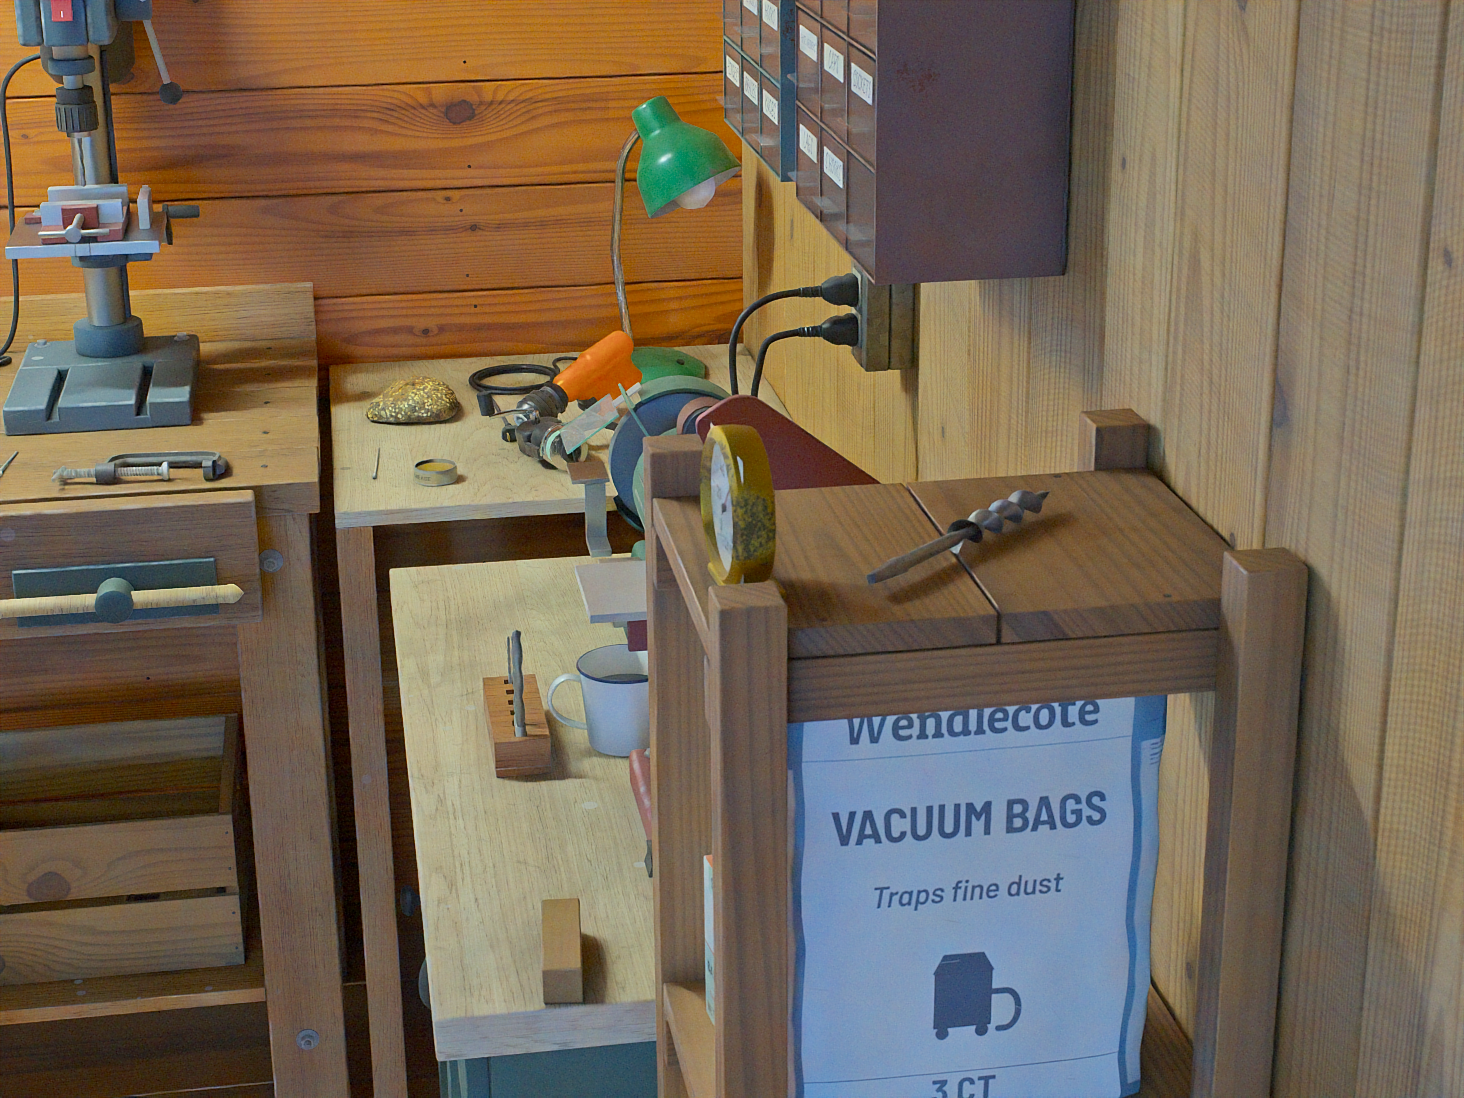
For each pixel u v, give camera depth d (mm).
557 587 2632
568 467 2607
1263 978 1476
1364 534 1327
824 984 1515
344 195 3192
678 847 1699
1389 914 1327
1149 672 1438
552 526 3387
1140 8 1635
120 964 2937
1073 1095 1571
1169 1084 1602
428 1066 3225
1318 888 1424
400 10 3124
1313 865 1430
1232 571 1405
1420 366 1245
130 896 3025
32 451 2770
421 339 3269
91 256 2918
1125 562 1487
